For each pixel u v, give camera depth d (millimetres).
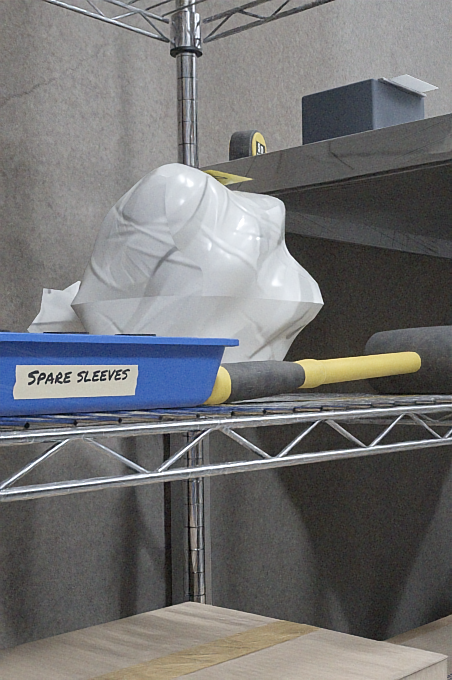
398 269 1820
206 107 1437
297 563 1561
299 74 1611
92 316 776
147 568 1315
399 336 832
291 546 1551
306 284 821
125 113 1315
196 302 733
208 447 1320
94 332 777
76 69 1253
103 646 821
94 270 782
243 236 764
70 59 1246
